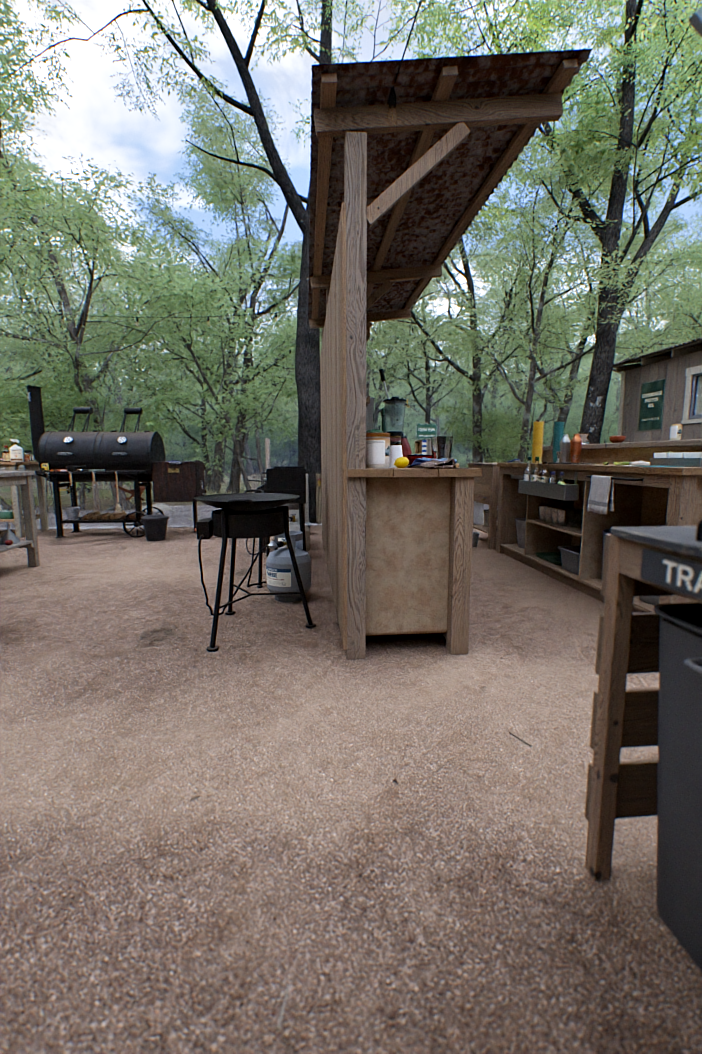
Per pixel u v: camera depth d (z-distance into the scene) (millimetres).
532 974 915
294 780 1462
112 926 1007
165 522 5629
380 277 3932
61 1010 854
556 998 874
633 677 2148
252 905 1055
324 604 3206
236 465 11371
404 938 983
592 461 4033
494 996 877
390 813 1327
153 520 5520
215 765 1533
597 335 7205
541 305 8313
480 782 1454
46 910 1043
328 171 2461
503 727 1750
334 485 2888
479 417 9679
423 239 3542
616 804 1137
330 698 1959
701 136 6490
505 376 8885
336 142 2295
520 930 1000
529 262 7417
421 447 2828
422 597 2405
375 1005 863
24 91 7112
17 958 943
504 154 2536
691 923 934
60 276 8590
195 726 1754
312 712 1851
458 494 2279
